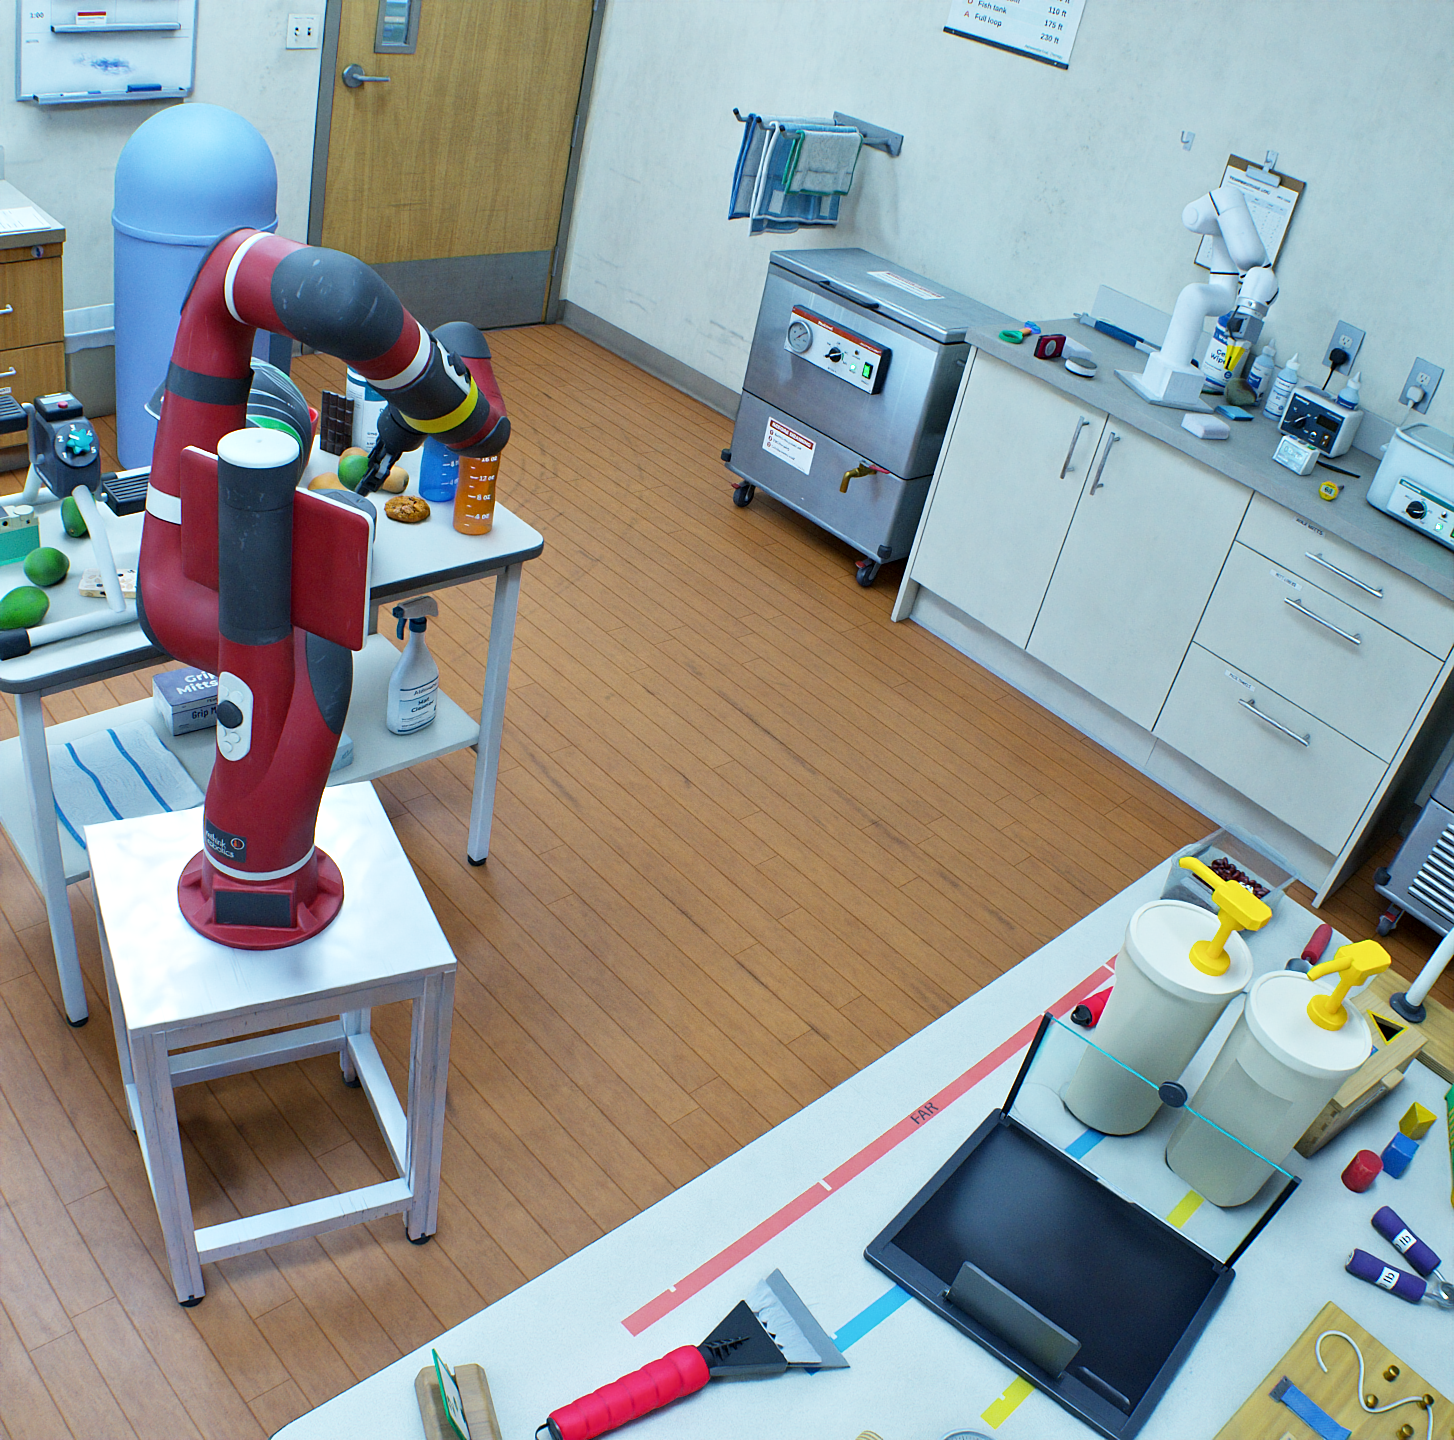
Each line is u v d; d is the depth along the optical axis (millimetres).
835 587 3945
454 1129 2130
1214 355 3335
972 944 2763
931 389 3559
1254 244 2879
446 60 4363
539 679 3247
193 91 3815
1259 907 1237
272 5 3823
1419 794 3401
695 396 4992
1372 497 2858
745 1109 2290
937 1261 1210
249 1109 2069
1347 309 3170
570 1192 2077
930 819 3095
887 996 2589
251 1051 2000
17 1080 1999
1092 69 3461
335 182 4351
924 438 3660
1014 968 1594
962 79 3769
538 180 4937
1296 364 3177
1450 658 2697
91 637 1782
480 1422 987
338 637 1380
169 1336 1717
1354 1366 1176
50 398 1788
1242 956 1309
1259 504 2930
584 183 5103
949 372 3567
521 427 4464
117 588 1796
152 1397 1636
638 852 2796
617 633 3491
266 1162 1996
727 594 3779
